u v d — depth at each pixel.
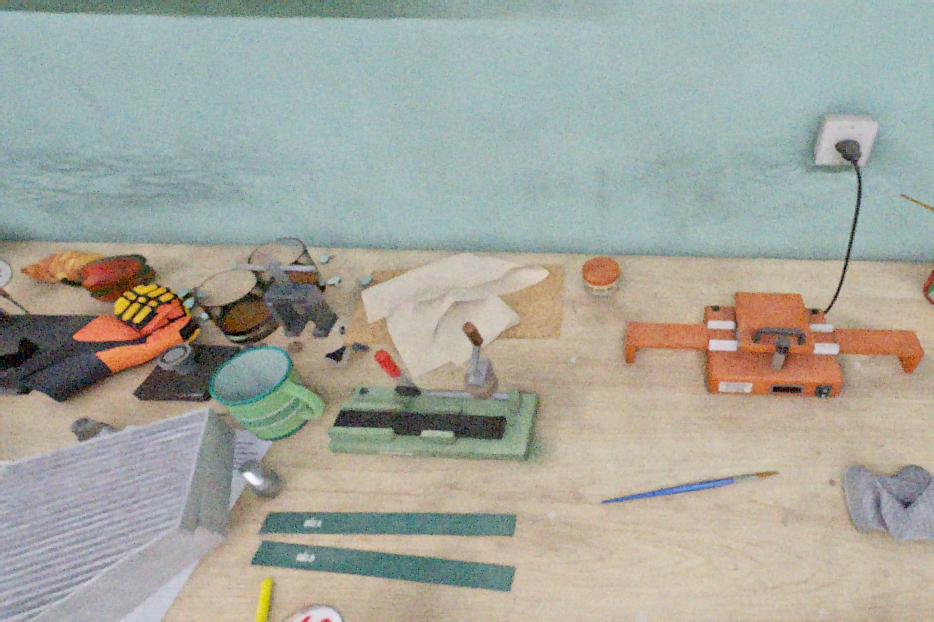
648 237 0.987
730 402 0.775
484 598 0.599
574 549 0.634
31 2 0.759
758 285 0.948
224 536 0.649
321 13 0.741
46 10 0.765
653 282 0.959
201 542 0.624
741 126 0.821
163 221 1.031
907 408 0.762
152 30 0.774
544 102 0.813
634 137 0.845
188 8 0.749
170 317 0.858
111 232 1.059
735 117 0.811
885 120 0.800
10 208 1.030
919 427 0.740
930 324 0.874
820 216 0.930
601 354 0.844
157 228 1.045
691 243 0.991
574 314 0.907
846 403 0.770
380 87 0.812
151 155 0.925
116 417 0.782
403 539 0.647
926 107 0.782
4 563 0.568
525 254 1.021
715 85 0.778
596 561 0.624
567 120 0.832
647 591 0.600
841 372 0.809
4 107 0.878
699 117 0.815
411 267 1.001
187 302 0.939
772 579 0.606
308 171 0.929
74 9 0.761
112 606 0.578
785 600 0.591
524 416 0.744
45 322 0.895
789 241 0.973
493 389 0.709
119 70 0.820
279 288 0.840
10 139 0.921
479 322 0.888
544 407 0.776
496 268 0.956
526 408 0.753
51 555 0.571
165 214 1.018
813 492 0.677
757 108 0.799
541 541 0.641
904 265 0.978
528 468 0.708
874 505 0.635
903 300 0.914
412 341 0.864
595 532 0.647
